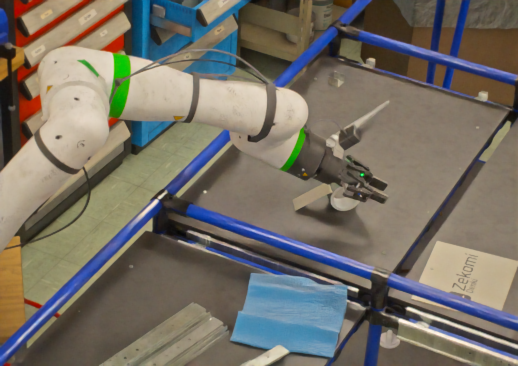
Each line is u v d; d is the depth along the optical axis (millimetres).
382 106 3494
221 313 2877
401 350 3954
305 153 3020
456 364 3920
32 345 2767
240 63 5494
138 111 2787
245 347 2798
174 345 2752
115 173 4844
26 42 4094
